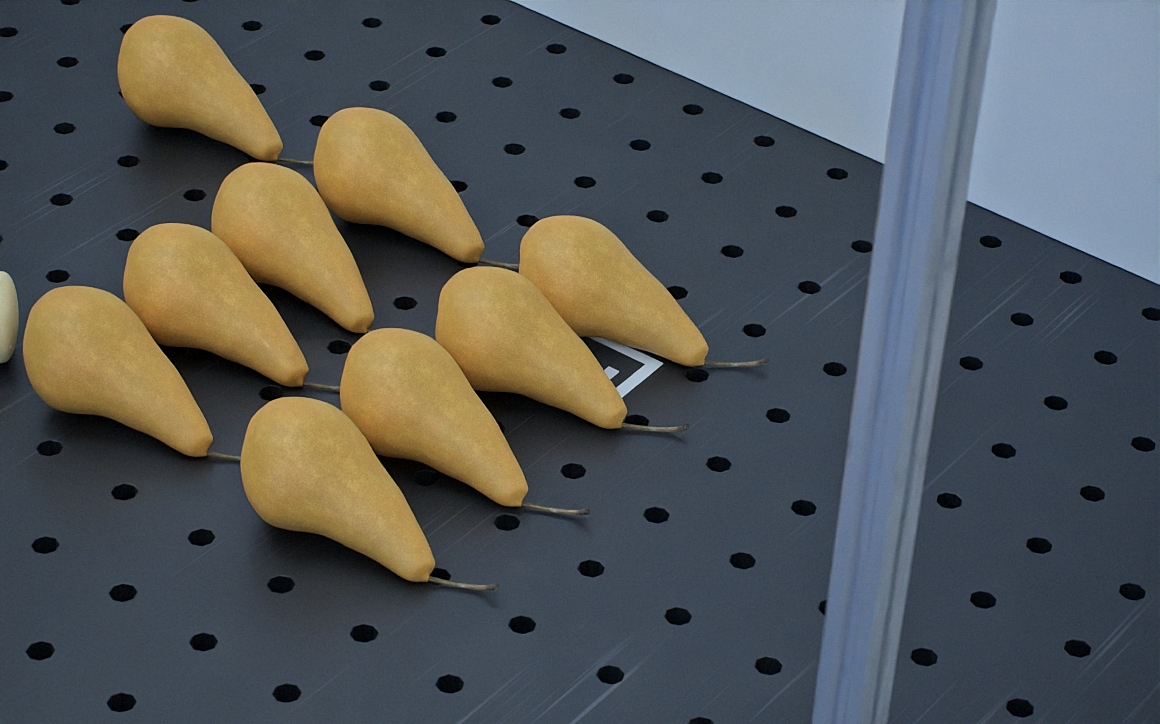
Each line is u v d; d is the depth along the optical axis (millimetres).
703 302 1506
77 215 1543
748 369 1461
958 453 1414
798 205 1584
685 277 1523
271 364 1421
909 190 859
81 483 1364
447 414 1355
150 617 1291
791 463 1402
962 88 830
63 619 1287
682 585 1326
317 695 1256
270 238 1461
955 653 1298
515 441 1405
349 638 1286
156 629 1285
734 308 1503
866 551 945
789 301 1511
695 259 1537
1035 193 1562
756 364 1459
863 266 1540
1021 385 1461
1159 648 1307
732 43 1650
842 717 991
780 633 1303
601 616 1306
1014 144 1556
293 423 1310
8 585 1304
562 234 1442
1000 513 1379
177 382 1381
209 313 1418
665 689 1270
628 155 1616
